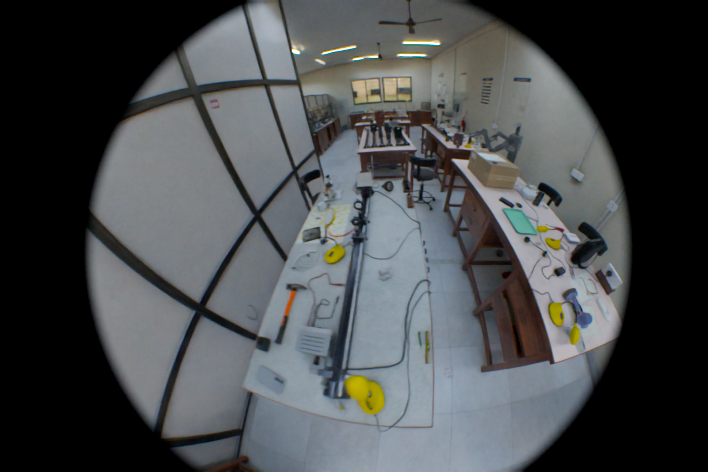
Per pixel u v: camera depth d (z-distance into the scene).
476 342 1.294
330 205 1.453
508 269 1.712
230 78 0.824
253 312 1.457
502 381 0.994
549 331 0.533
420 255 0.988
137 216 0.475
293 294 0.899
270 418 1.042
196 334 0.824
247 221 1.402
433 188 3.041
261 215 1.595
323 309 0.846
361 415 0.507
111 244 0.335
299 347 0.654
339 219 1.304
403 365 0.624
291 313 0.847
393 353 0.665
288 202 2.090
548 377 0.841
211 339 0.941
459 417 0.906
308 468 0.744
